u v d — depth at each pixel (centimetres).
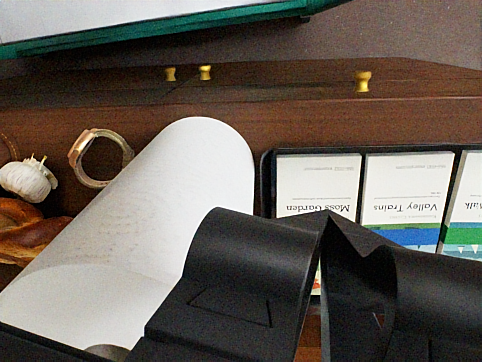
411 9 106.3
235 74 75.2
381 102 38.3
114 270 14.6
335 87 52.5
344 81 58.3
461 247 43.4
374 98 38.5
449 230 42.5
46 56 112.4
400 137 39.8
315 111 39.2
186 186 23.0
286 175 40.8
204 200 22.5
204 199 22.6
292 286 5.0
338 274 9.9
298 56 113.9
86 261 14.7
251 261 5.2
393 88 49.7
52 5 40.0
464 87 48.4
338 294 9.3
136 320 15.7
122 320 15.7
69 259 14.9
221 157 30.6
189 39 113.7
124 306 15.4
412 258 5.1
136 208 19.2
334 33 110.5
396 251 5.3
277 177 41.0
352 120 39.3
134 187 21.9
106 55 117.2
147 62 117.4
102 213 18.9
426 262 5.1
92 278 14.8
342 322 8.6
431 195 40.8
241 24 111.0
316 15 108.7
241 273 5.2
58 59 118.6
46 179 41.2
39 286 15.2
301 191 41.6
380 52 111.9
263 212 41.3
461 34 108.3
